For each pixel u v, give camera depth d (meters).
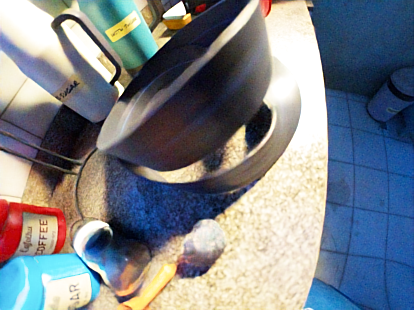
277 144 0.156
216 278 0.153
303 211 0.155
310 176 0.166
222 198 0.185
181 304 0.150
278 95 0.176
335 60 0.872
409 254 0.562
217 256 0.140
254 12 0.072
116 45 0.260
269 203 0.168
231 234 0.167
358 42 0.667
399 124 0.821
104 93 0.245
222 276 0.152
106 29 0.224
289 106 0.172
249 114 0.111
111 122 0.197
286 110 0.168
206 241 0.141
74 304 0.129
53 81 0.171
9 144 0.186
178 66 0.251
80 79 0.198
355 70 0.855
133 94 0.238
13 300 0.090
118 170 0.248
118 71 0.236
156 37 0.409
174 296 0.155
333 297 0.429
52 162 0.277
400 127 0.812
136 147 0.097
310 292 0.515
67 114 0.292
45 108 0.247
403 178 0.702
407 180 0.688
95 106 0.245
